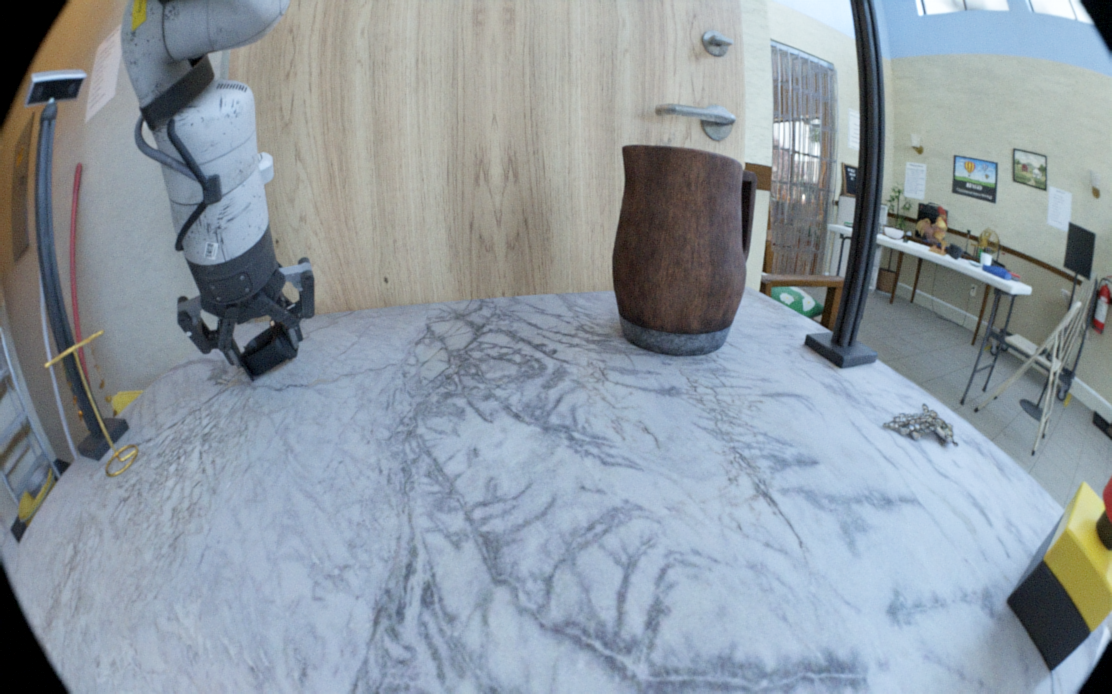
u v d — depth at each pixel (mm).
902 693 58
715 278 285
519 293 593
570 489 186
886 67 2494
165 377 278
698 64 488
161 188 450
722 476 189
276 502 158
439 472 195
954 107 1899
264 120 379
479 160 496
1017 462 827
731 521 159
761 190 730
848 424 219
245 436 206
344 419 237
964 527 115
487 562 143
